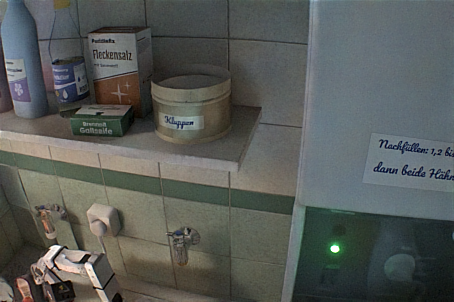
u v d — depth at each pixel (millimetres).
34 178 932
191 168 780
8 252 1027
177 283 981
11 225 1045
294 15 584
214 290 957
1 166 953
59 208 950
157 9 633
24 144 880
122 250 971
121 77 611
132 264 990
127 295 966
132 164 814
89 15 667
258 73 648
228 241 855
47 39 716
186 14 626
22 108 640
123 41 577
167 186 819
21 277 848
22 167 925
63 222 986
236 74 659
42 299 896
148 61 620
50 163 885
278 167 729
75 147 579
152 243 924
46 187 934
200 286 963
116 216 898
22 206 1012
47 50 727
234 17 610
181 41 653
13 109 695
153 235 908
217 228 843
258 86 660
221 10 609
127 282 1009
